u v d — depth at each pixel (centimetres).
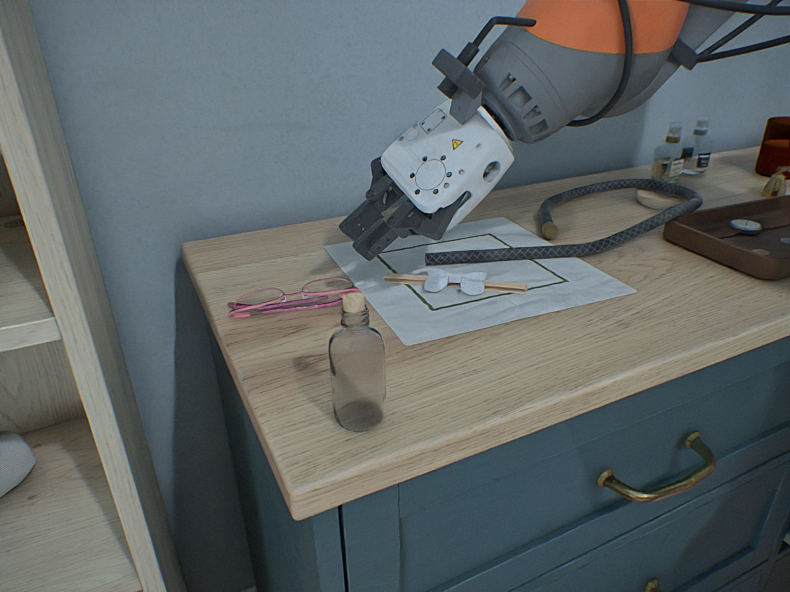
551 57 49.1
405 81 84.9
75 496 65.9
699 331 53.5
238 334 54.5
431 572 50.0
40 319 43.1
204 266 69.3
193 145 75.4
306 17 75.3
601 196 91.8
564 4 48.4
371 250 55.8
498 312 57.3
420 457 40.4
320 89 79.8
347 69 80.4
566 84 49.9
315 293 57.5
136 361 83.6
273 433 41.6
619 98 52.0
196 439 93.4
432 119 55.6
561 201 88.1
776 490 76.1
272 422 42.7
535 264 67.9
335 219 84.0
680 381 54.2
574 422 49.2
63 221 44.0
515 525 52.9
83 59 66.4
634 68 50.5
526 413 43.8
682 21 50.2
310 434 41.4
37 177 38.9
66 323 43.5
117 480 50.7
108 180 72.6
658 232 76.9
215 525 102.2
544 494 53.0
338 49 78.7
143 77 69.8
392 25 80.7
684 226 70.7
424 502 44.6
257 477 65.4
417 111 87.6
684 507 65.2
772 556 85.0
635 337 52.7
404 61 83.6
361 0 77.5
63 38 64.8
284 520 52.6
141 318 81.4
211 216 80.1
